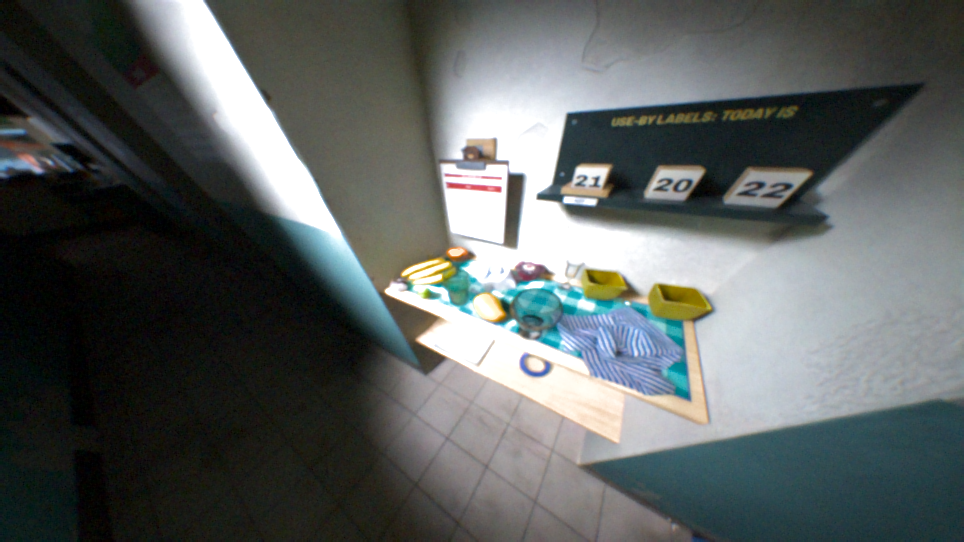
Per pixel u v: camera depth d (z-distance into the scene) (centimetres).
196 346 152.0
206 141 57.0
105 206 421.5
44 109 201.5
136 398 122.1
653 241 52.5
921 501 23.8
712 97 34.6
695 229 46.9
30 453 84.3
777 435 27.7
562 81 42.0
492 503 81.2
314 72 38.4
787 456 29.2
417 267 70.2
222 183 75.6
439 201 77.4
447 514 79.4
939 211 22.1
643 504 76.7
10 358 112.3
